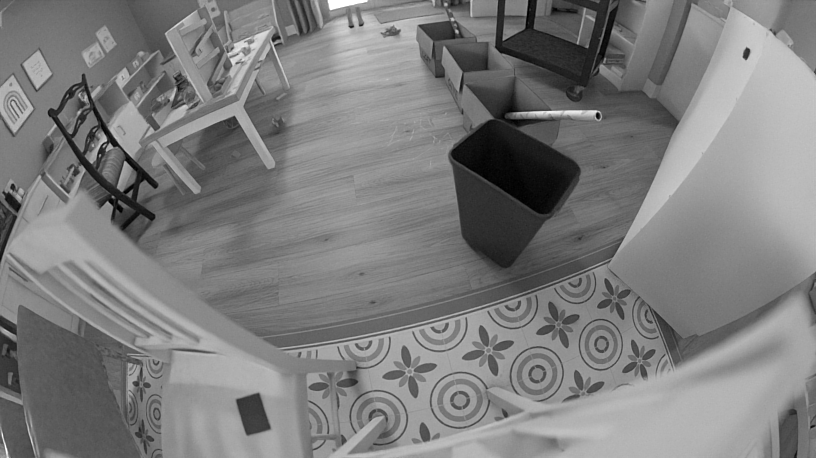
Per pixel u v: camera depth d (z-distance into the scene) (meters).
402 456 0.282
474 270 1.027
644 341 0.768
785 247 0.271
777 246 0.296
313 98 1.813
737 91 0.305
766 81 0.209
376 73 1.915
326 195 1.295
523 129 1.059
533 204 0.933
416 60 1.982
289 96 1.883
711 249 0.507
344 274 1.063
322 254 1.120
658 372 0.687
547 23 2.434
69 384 0.310
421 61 1.966
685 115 1.004
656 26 1.184
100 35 1.288
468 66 1.679
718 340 0.666
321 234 1.175
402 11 2.790
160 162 1.208
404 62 1.979
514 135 0.820
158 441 0.620
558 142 1.368
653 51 1.357
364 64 2.027
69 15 0.766
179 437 0.353
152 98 2.311
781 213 0.270
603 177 1.214
